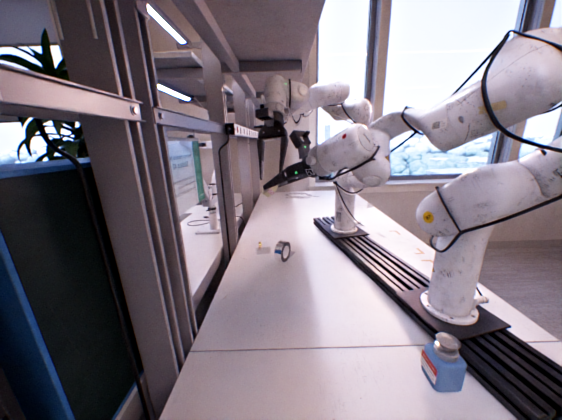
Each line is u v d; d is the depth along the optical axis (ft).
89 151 1.220
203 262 3.237
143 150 1.332
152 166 1.522
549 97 0.971
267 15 1.951
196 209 5.875
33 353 0.996
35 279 0.980
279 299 2.432
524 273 7.479
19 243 0.925
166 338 1.559
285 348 1.856
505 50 1.136
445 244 1.827
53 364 1.047
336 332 1.993
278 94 2.435
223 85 3.124
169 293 1.582
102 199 1.292
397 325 2.048
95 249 1.293
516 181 1.232
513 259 8.341
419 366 1.675
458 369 1.436
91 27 1.067
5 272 0.887
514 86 1.013
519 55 1.040
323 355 1.783
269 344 1.894
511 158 8.348
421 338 1.908
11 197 0.902
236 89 4.849
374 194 8.538
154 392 1.693
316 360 1.744
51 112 1.036
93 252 1.279
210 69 3.058
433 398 1.466
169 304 1.606
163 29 7.077
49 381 1.040
